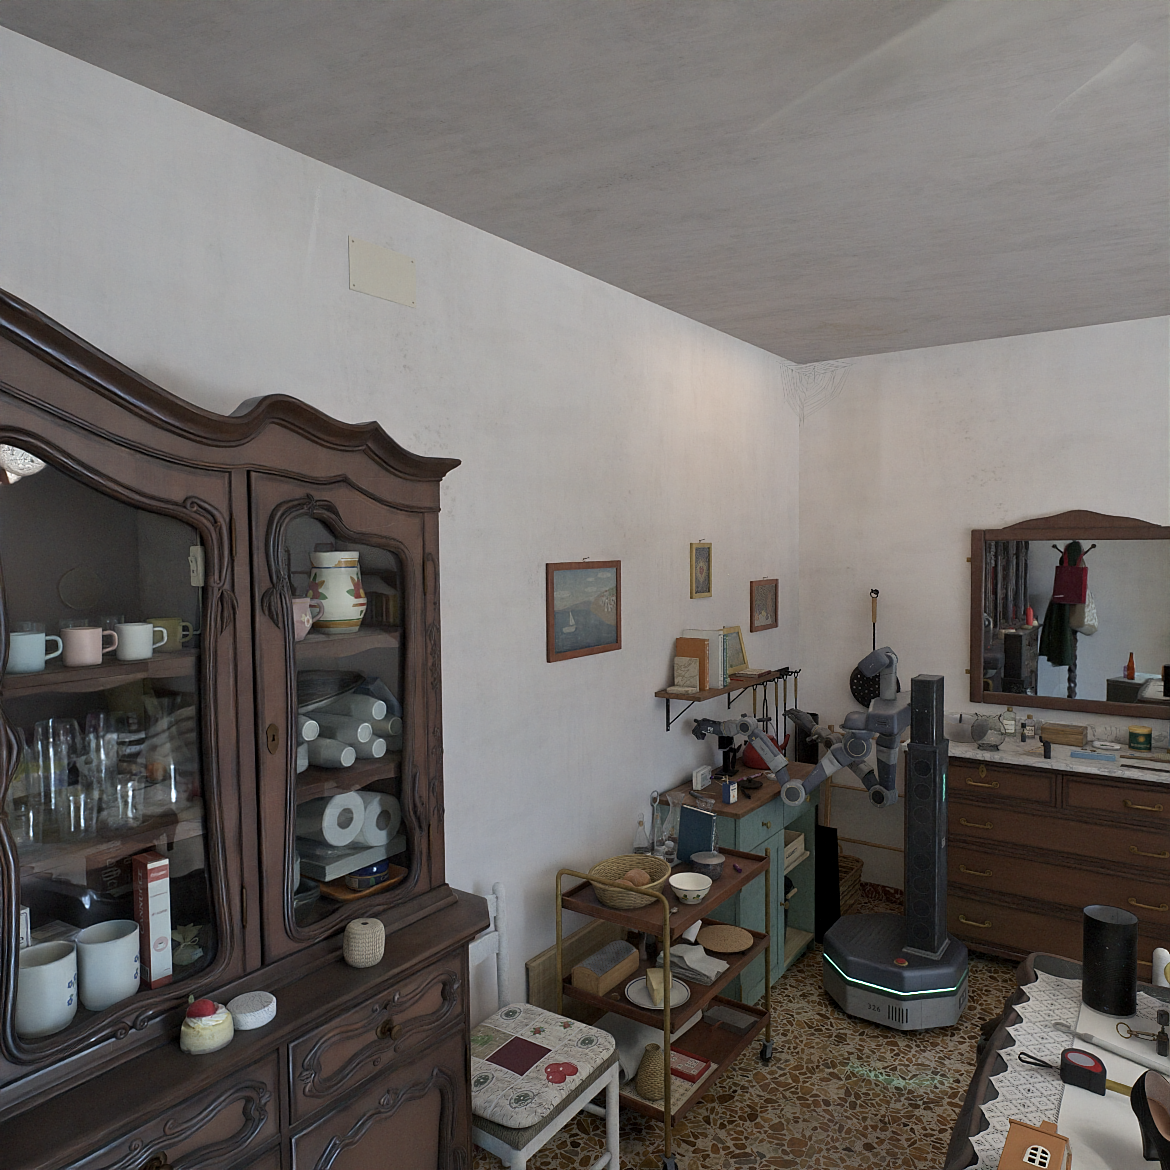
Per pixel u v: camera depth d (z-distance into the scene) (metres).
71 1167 1.206
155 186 1.734
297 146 1.975
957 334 3.850
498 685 2.608
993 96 1.784
